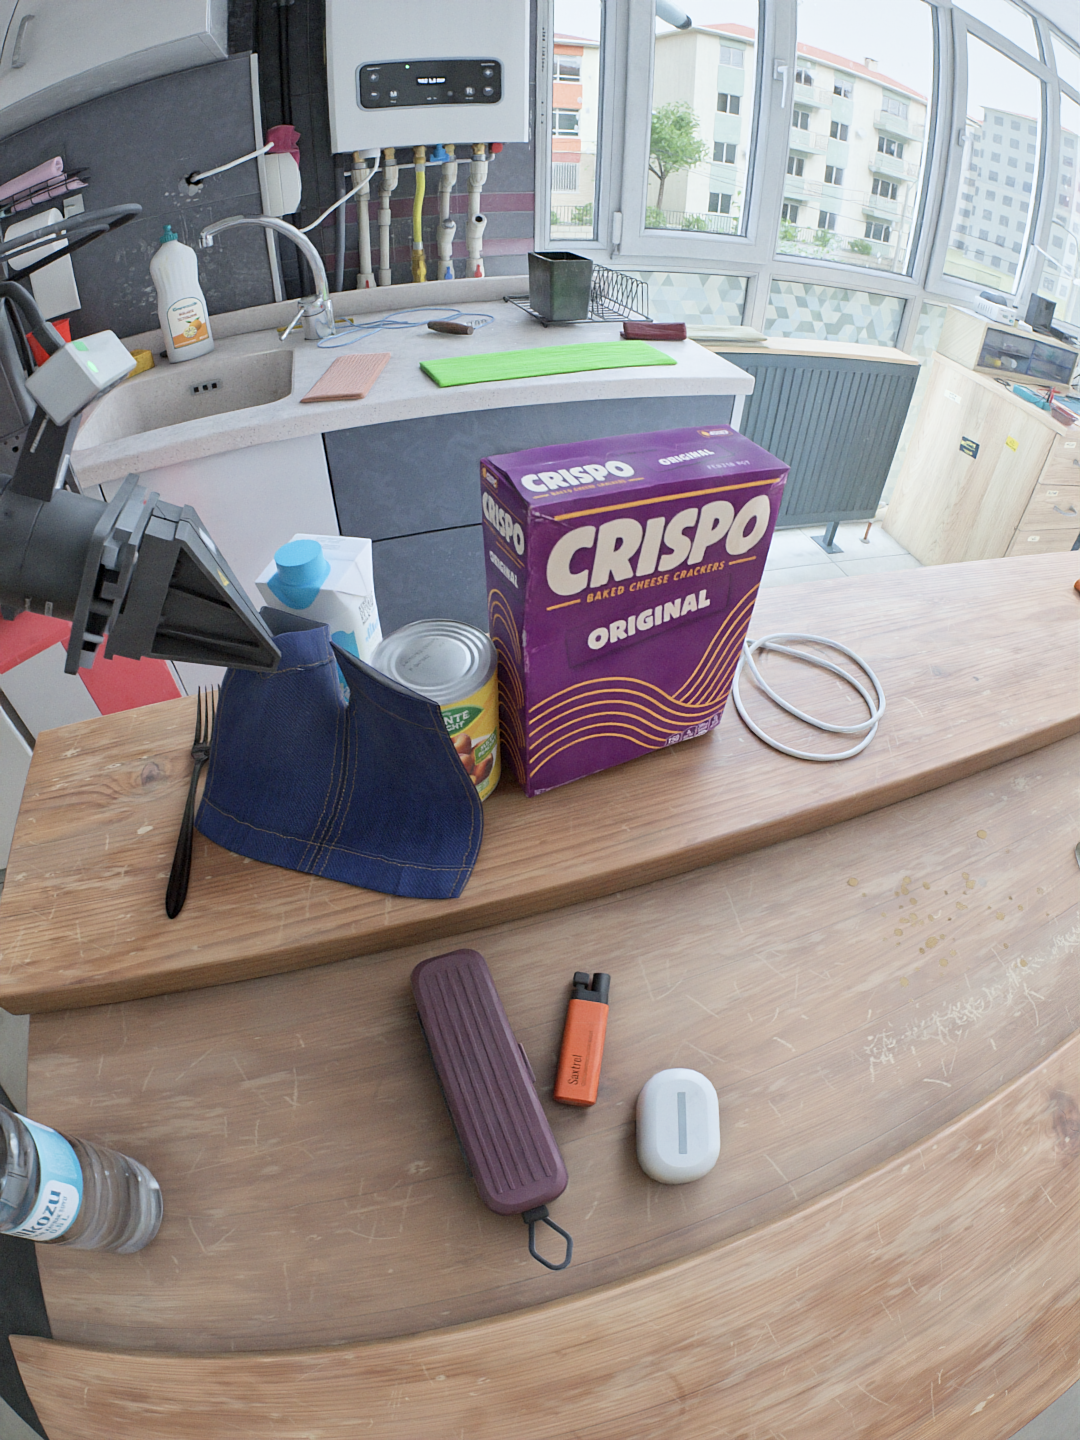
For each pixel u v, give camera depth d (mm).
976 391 1725
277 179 959
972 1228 244
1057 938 393
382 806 427
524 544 304
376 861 406
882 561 2204
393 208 1241
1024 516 1702
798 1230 260
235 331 1114
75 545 253
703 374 890
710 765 463
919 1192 264
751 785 451
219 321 1088
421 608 1074
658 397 909
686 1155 299
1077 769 504
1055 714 503
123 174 809
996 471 1757
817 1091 339
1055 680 535
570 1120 334
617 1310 239
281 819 421
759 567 379
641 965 399
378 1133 327
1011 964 384
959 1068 339
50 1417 144
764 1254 253
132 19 416
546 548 304
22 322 933
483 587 1080
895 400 1799
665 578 353
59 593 258
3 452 455
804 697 511
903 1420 171
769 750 473
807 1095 338
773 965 396
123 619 282
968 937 401
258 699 371
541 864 409
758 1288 241
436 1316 259
